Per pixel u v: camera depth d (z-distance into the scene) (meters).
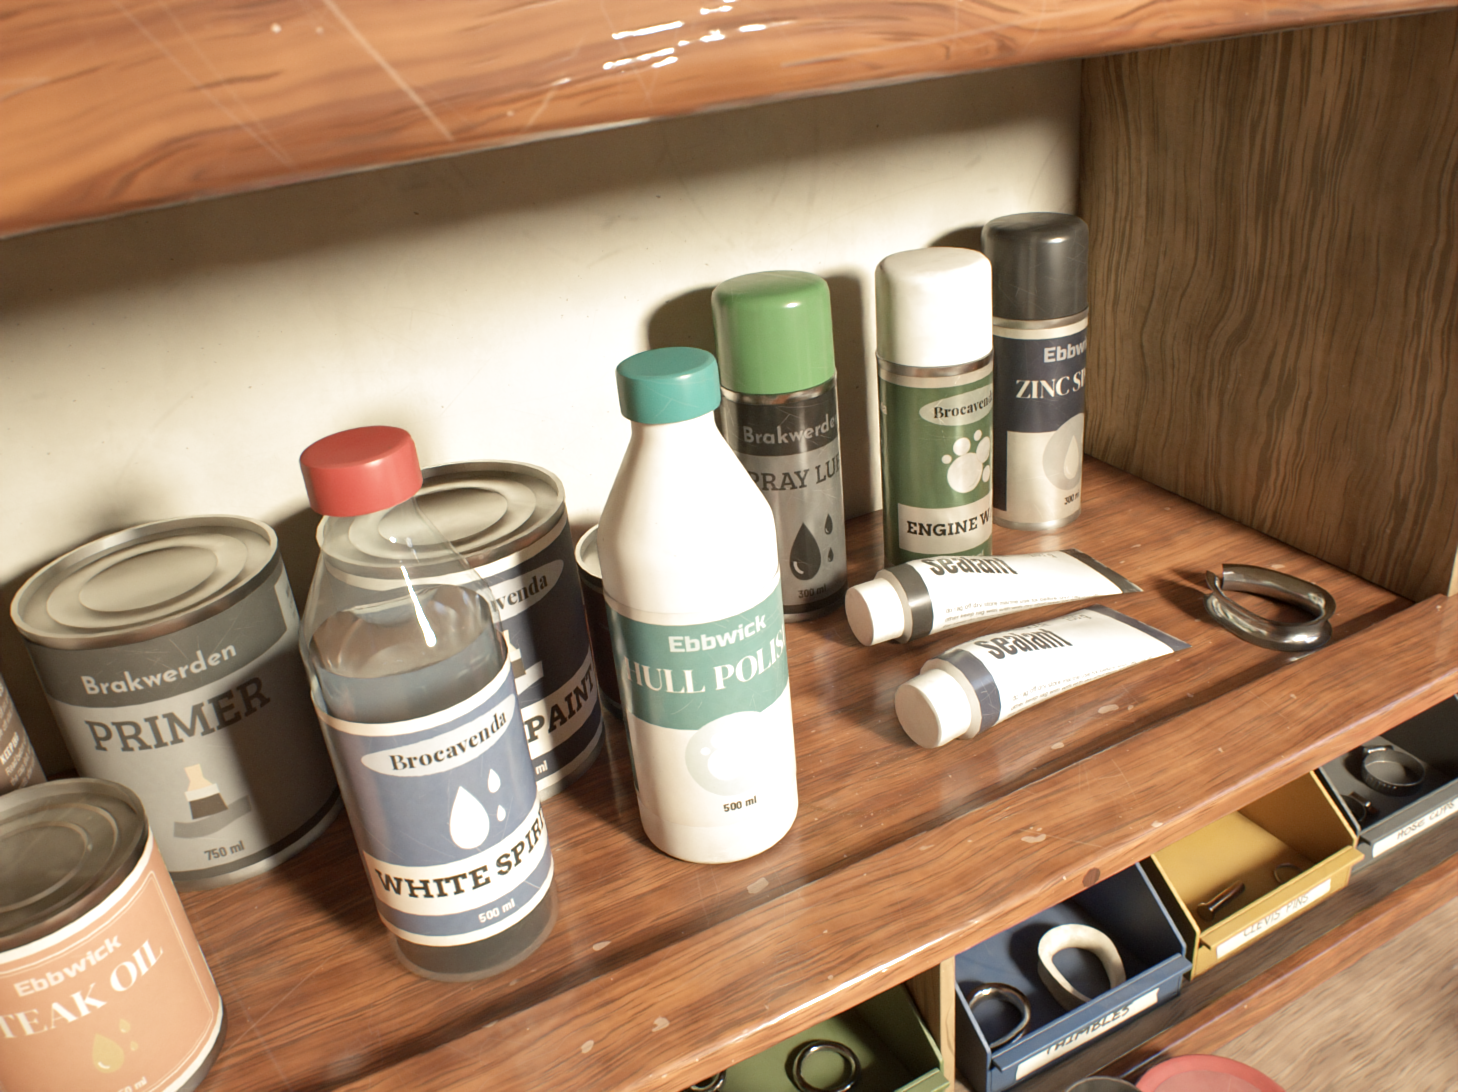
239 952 0.440
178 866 0.466
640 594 0.409
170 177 0.166
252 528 0.497
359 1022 0.405
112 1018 0.354
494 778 0.389
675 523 0.399
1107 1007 0.665
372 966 0.428
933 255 0.586
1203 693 0.530
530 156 0.553
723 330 0.561
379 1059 0.390
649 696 0.429
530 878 0.414
